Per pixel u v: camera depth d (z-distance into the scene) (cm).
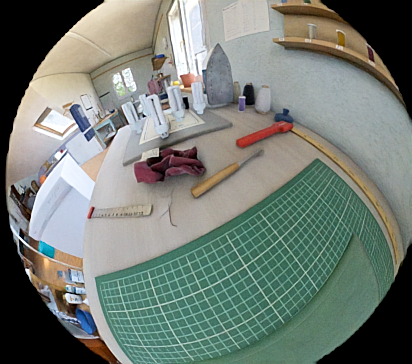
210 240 11.3
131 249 10.9
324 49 8.0
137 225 13.1
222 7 16.5
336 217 10.3
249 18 16.2
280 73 26.0
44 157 103.8
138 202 15.5
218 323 5.8
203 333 5.0
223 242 11.0
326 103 18.9
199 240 11.4
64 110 86.7
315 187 13.9
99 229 12.5
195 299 7.5
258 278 8.3
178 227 12.8
